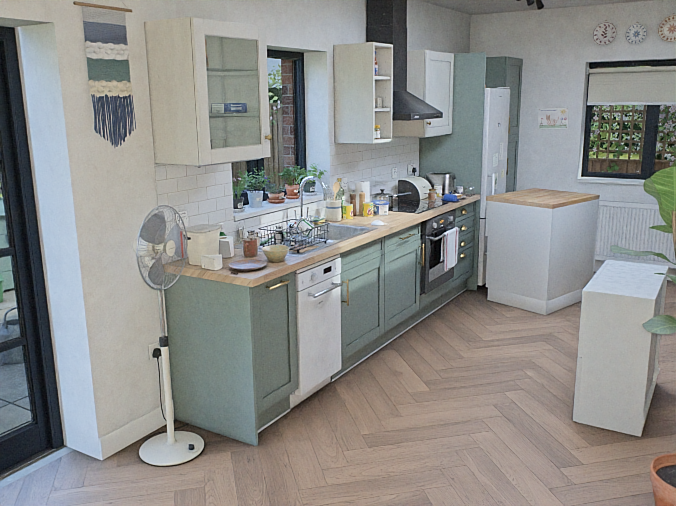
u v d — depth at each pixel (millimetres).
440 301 5625
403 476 3107
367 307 4351
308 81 4764
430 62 5374
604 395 3499
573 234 5481
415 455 3289
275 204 4370
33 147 3061
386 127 4905
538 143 6775
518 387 4049
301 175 4736
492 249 5694
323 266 3770
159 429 3582
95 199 3090
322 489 3011
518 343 4775
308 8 4385
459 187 5894
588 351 3496
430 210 5079
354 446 3382
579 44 6379
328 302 3869
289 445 3400
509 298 5640
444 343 4793
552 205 5185
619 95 6358
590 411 3556
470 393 3974
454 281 5681
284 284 3486
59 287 3175
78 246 3038
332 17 4644
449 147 5959
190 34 3076
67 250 3082
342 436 3484
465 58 5717
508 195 5688
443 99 5688
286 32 4208
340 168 4945
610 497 2925
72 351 3225
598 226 6534
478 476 3100
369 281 4335
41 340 3245
